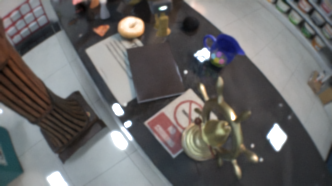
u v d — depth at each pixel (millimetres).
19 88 581
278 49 2332
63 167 1312
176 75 648
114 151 1462
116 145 1487
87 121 1315
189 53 725
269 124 637
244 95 677
